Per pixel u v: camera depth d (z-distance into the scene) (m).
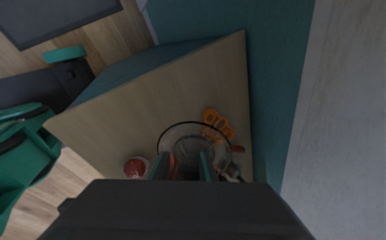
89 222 0.051
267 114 0.318
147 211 0.054
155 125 0.273
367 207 0.219
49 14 0.729
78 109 0.213
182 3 0.413
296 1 0.175
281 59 0.228
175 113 0.277
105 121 0.236
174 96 0.259
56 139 0.620
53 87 0.751
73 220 0.051
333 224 0.300
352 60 0.156
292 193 0.379
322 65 0.183
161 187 0.066
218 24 0.320
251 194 0.063
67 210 0.055
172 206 0.057
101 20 0.814
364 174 0.201
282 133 0.305
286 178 0.368
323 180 0.269
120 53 0.922
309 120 0.236
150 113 0.258
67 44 0.811
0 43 0.720
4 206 0.356
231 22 0.283
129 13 0.843
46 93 0.753
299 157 0.295
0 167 0.363
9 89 0.694
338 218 0.280
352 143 0.195
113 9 0.806
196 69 0.249
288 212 0.055
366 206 0.220
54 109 0.800
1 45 0.724
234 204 0.058
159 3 0.566
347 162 0.214
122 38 0.888
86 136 0.236
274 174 0.413
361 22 0.138
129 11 0.839
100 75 0.578
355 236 0.265
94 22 0.807
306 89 0.214
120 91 0.222
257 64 0.276
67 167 1.164
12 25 0.703
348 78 0.167
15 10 0.684
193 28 0.425
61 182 1.210
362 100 0.165
